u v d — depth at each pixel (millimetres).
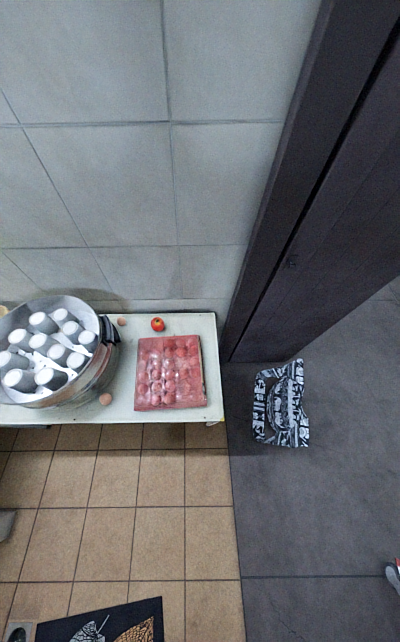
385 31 285
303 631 964
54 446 1361
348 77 322
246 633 964
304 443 966
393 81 328
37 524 1165
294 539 1123
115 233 617
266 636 958
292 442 1039
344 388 1532
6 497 1228
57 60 331
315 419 1427
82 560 1091
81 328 769
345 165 430
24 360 738
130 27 305
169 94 366
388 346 1702
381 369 1603
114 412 780
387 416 1431
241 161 458
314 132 381
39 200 528
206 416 769
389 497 1209
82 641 954
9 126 402
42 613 1000
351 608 998
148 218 576
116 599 1021
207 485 1247
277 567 1070
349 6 268
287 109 385
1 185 495
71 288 846
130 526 1157
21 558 1097
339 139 412
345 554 1091
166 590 1034
